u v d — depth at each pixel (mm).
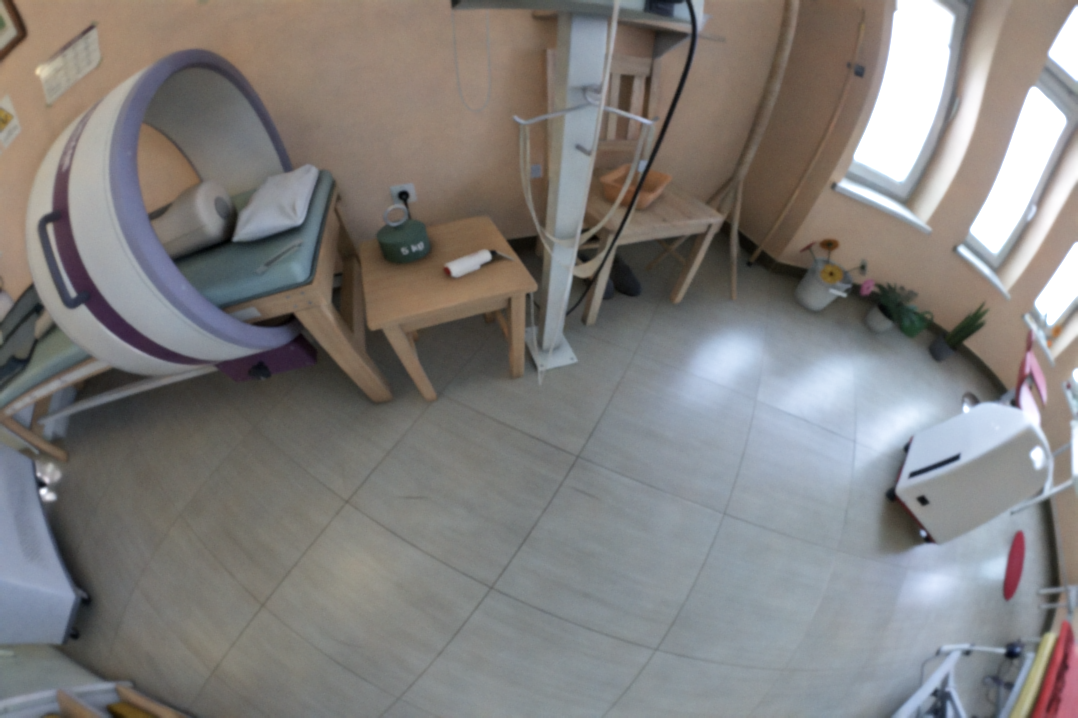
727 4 573
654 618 611
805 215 1130
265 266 499
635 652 553
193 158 629
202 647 421
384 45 620
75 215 189
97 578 412
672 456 893
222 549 668
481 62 745
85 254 224
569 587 678
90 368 458
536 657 559
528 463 891
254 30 421
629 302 1276
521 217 1326
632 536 756
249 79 554
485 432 949
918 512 578
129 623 346
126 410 924
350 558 707
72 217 187
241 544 690
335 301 1289
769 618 559
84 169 168
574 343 1150
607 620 617
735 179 1024
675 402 1003
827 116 792
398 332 690
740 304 1282
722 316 1236
